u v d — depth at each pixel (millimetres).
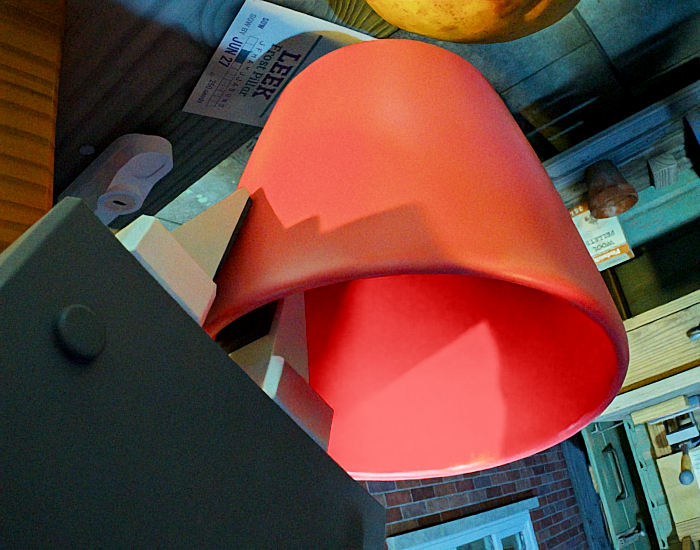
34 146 174
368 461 185
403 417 191
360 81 149
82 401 58
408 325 206
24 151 170
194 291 92
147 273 76
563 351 161
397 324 207
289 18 247
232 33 248
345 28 260
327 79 156
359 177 118
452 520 3221
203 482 68
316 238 108
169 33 241
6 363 52
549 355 168
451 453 183
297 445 87
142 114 283
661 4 1354
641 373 1209
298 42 260
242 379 83
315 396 108
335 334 201
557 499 4391
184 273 91
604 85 1635
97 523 53
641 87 1673
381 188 114
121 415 62
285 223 116
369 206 111
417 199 111
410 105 137
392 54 160
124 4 221
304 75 170
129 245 84
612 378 136
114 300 68
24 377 53
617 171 1505
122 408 62
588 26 1396
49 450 52
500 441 176
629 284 1821
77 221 68
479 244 103
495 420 179
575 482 4709
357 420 190
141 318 71
